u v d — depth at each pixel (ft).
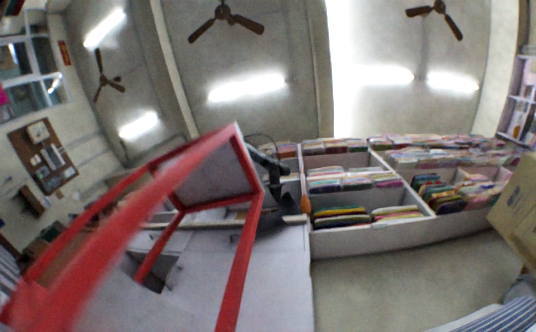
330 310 2.484
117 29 4.247
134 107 7.293
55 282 0.201
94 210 1.066
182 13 4.505
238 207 5.132
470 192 2.398
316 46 5.158
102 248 0.346
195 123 8.172
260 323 1.241
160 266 2.450
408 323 1.952
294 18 4.952
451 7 3.115
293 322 1.218
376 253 3.217
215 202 2.205
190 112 7.672
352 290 2.697
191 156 0.884
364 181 3.595
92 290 0.277
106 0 2.937
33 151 3.409
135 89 6.624
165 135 8.573
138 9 3.877
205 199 2.287
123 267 2.153
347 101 7.190
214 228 2.455
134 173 1.591
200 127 8.329
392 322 2.053
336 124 7.430
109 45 4.686
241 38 5.544
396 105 6.960
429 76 5.672
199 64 6.208
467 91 5.540
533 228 1.007
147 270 1.522
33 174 3.509
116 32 4.338
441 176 3.945
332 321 2.321
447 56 4.770
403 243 2.990
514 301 0.808
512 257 1.907
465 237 2.829
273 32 5.387
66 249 2.414
